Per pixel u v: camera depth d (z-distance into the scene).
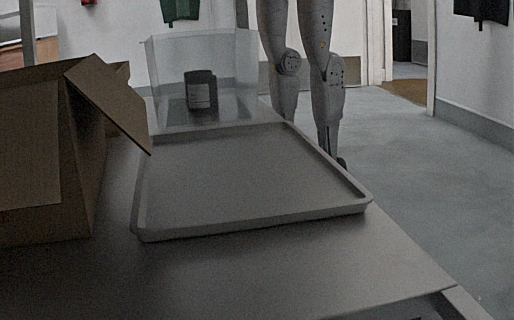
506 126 1.562
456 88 1.888
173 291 0.394
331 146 1.380
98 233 0.506
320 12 1.196
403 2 4.579
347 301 0.367
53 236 0.481
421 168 1.449
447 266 0.885
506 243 0.939
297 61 1.477
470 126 1.817
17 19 2.481
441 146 1.664
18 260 0.442
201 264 0.438
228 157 0.741
